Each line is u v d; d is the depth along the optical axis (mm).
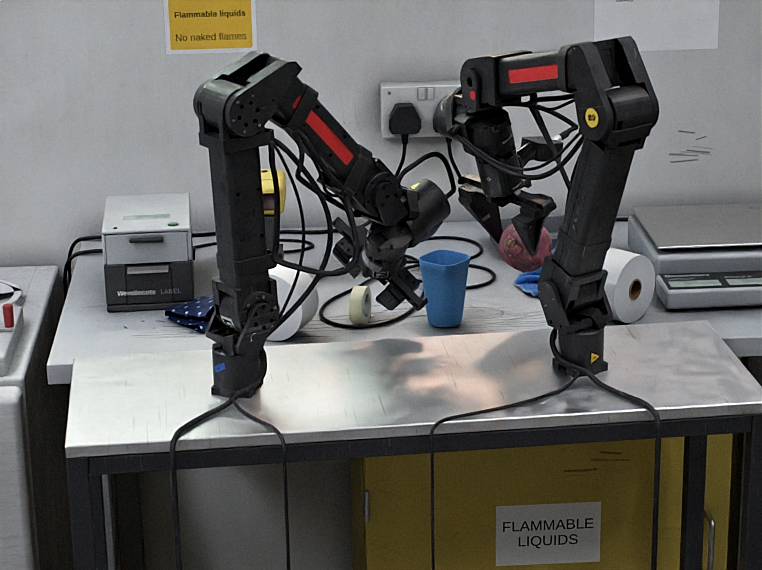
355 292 2701
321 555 3394
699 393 2370
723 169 3206
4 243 3168
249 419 2317
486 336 2576
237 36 3079
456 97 2529
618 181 2330
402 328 2706
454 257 2716
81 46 3068
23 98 3090
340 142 2380
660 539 2855
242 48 3086
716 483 2830
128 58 3079
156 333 2705
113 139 3122
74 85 3088
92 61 3077
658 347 2525
